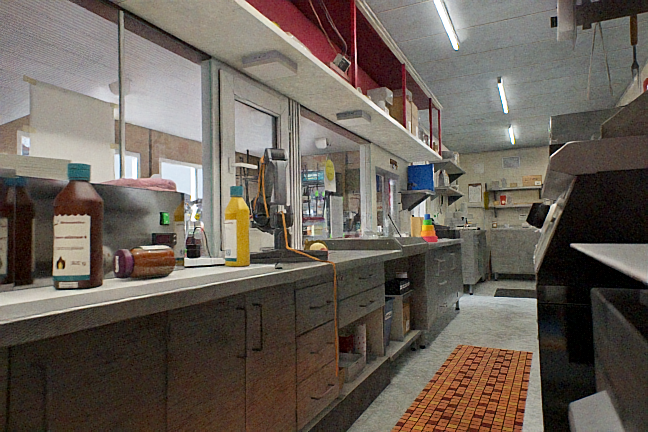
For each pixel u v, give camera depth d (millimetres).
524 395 2409
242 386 1346
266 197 1992
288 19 2720
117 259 962
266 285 1287
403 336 3136
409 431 1994
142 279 985
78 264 827
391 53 3511
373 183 4090
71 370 860
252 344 1400
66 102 1398
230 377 1295
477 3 2835
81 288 828
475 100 4940
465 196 8308
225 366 1276
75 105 1424
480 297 5852
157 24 1728
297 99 2709
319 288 1850
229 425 1285
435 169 6364
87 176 858
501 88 4370
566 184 974
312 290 1791
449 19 2993
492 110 5374
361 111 2966
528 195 7866
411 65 3834
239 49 1965
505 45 3489
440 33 3243
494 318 4476
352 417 2083
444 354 3213
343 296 2080
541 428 2029
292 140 2699
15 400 771
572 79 4335
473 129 6369
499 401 2328
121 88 1584
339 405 1952
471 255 6038
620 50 3668
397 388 2541
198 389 1173
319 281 1852
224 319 1278
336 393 1970
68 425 853
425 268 3332
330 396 1912
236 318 1329
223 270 1177
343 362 2397
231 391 1298
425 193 4875
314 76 2317
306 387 1717
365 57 3652
